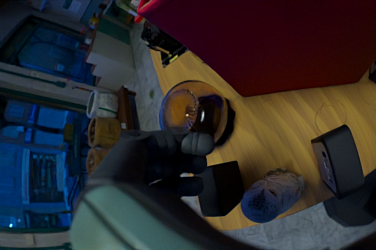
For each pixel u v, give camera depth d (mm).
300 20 85
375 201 205
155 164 107
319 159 174
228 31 123
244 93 289
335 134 112
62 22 2309
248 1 84
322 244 472
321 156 155
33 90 1404
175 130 106
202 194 220
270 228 776
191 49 163
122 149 68
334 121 181
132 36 2854
